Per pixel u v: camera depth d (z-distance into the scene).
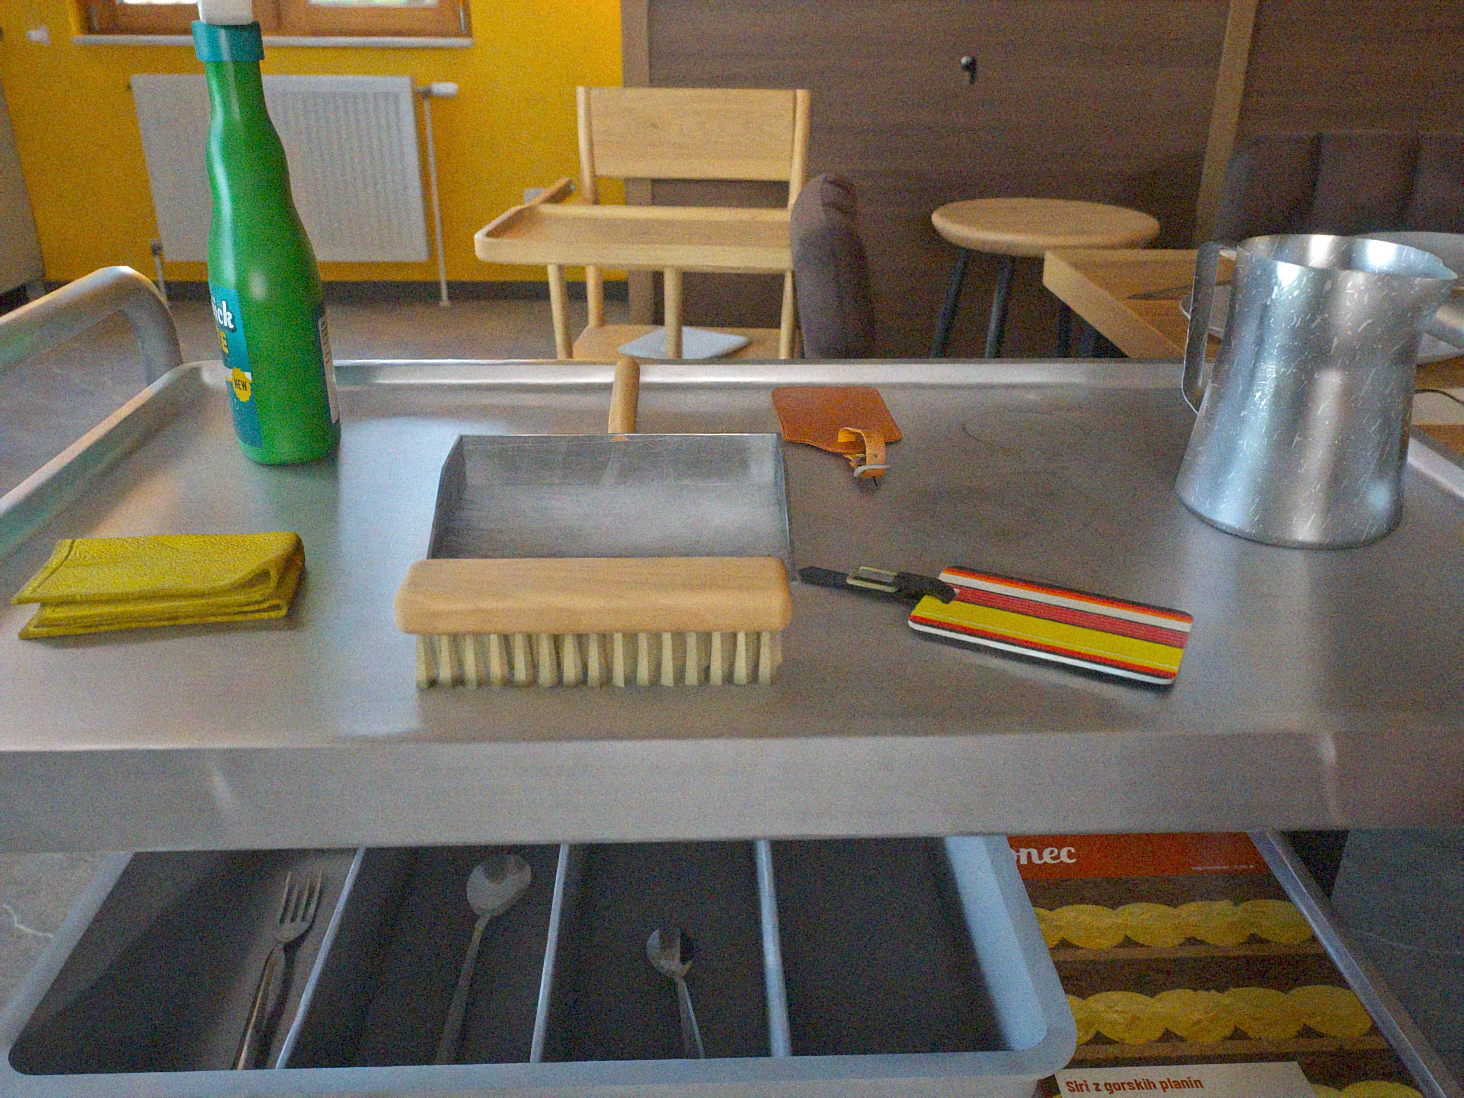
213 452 0.699
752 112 1.831
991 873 0.710
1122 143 2.188
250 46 0.623
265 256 0.633
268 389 0.655
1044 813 0.430
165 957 0.742
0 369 0.591
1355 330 0.551
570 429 0.740
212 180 0.639
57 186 4.210
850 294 0.968
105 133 4.144
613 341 1.889
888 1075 0.574
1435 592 0.551
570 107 4.168
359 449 0.706
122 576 0.518
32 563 0.565
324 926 0.799
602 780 0.417
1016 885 0.696
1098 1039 0.717
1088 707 0.461
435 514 0.579
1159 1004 0.742
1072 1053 0.589
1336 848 1.037
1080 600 0.529
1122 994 0.749
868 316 0.980
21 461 2.922
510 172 4.250
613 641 0.482
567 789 0.418
